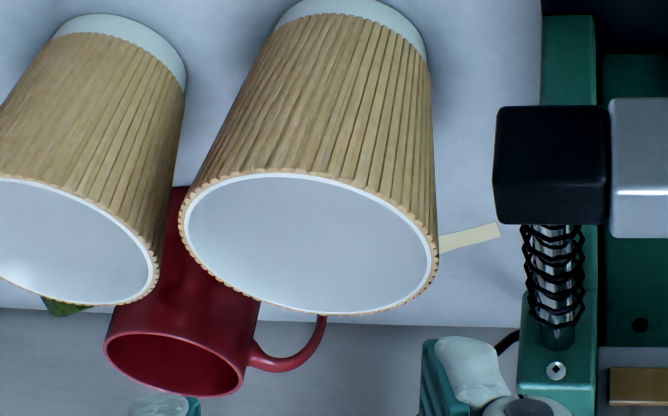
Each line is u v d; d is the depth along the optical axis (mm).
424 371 169
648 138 186
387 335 650
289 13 410
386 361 638
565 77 354
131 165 392
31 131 379
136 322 493
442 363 164
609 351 286
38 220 453
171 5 426
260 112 358
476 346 168
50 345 710
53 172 366
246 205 415
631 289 318
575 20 371
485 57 421
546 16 376
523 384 252
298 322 673
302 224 427
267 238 418
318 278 416
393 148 352
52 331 717
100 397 671
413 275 385
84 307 602
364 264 413
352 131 345
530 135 194
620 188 181
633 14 369
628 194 181
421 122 378
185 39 443
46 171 364
